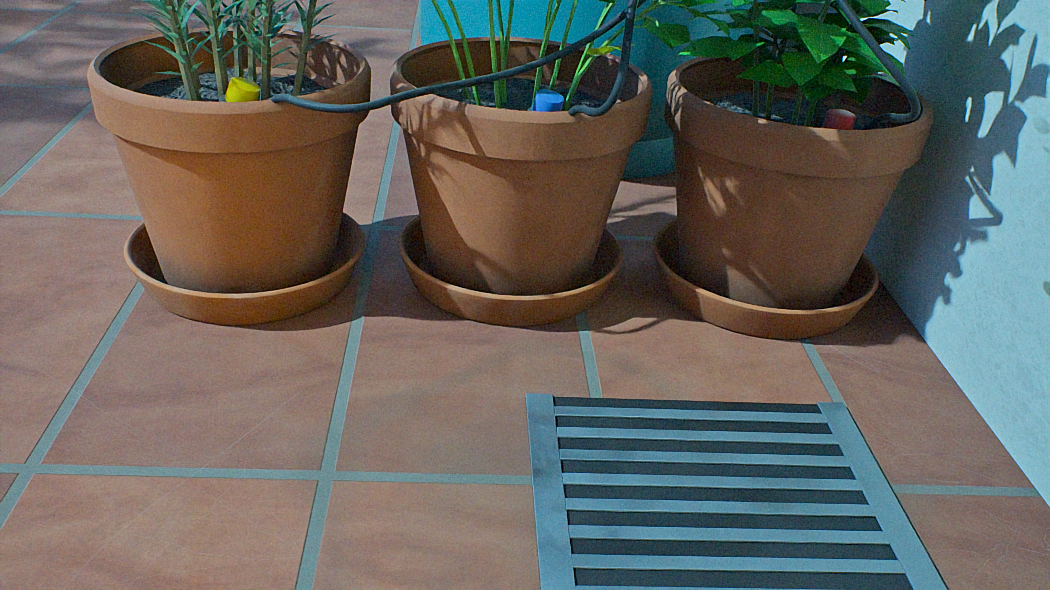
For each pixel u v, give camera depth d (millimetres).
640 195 807
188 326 589
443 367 569
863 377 588
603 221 617
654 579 431
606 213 615
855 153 544
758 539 455
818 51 499
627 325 624
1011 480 511
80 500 454
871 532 464
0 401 514
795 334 616
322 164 567
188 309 585
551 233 586
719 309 614
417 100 552
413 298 636
